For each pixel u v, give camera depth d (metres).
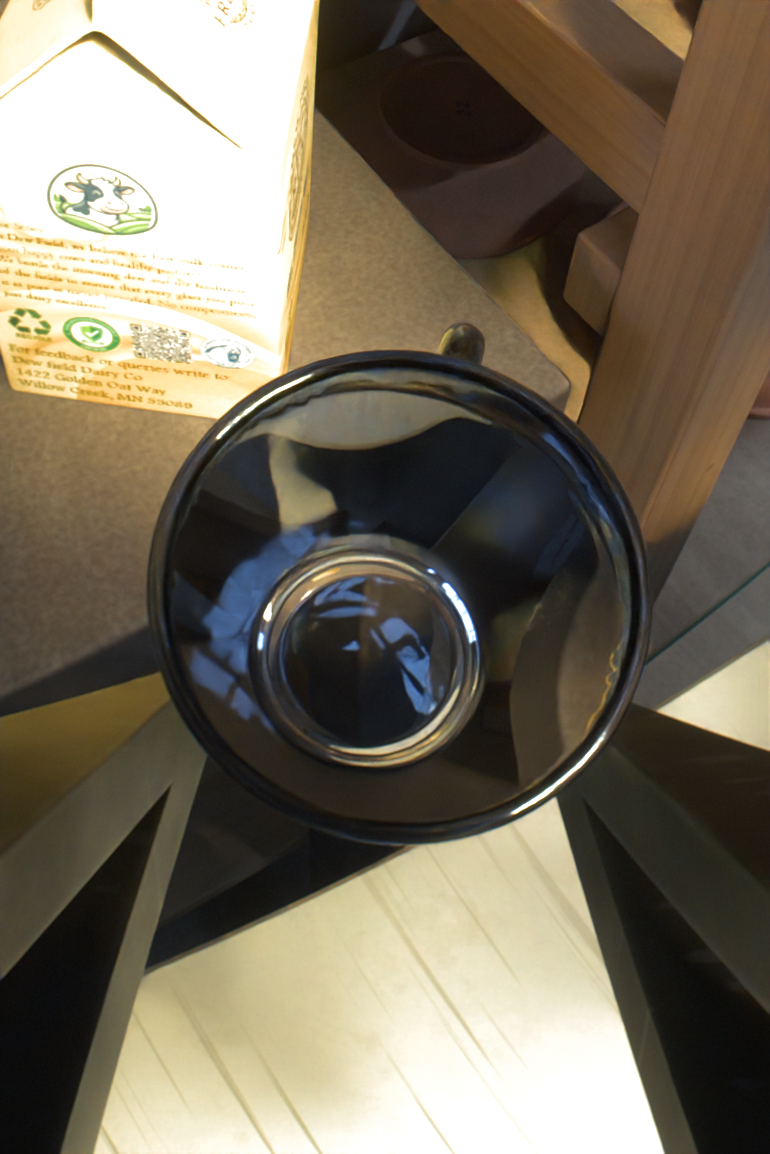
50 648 0.263
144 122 0.261
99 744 0.087
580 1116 0.199
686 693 0.290
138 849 0.094
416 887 0.238
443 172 0.802
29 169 0.266
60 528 0.290
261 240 0.283
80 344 0.305
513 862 0.247
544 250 0.825
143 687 0.106
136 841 0.095
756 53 0.323
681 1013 0.085
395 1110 0.194
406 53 0.961
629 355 0.410
